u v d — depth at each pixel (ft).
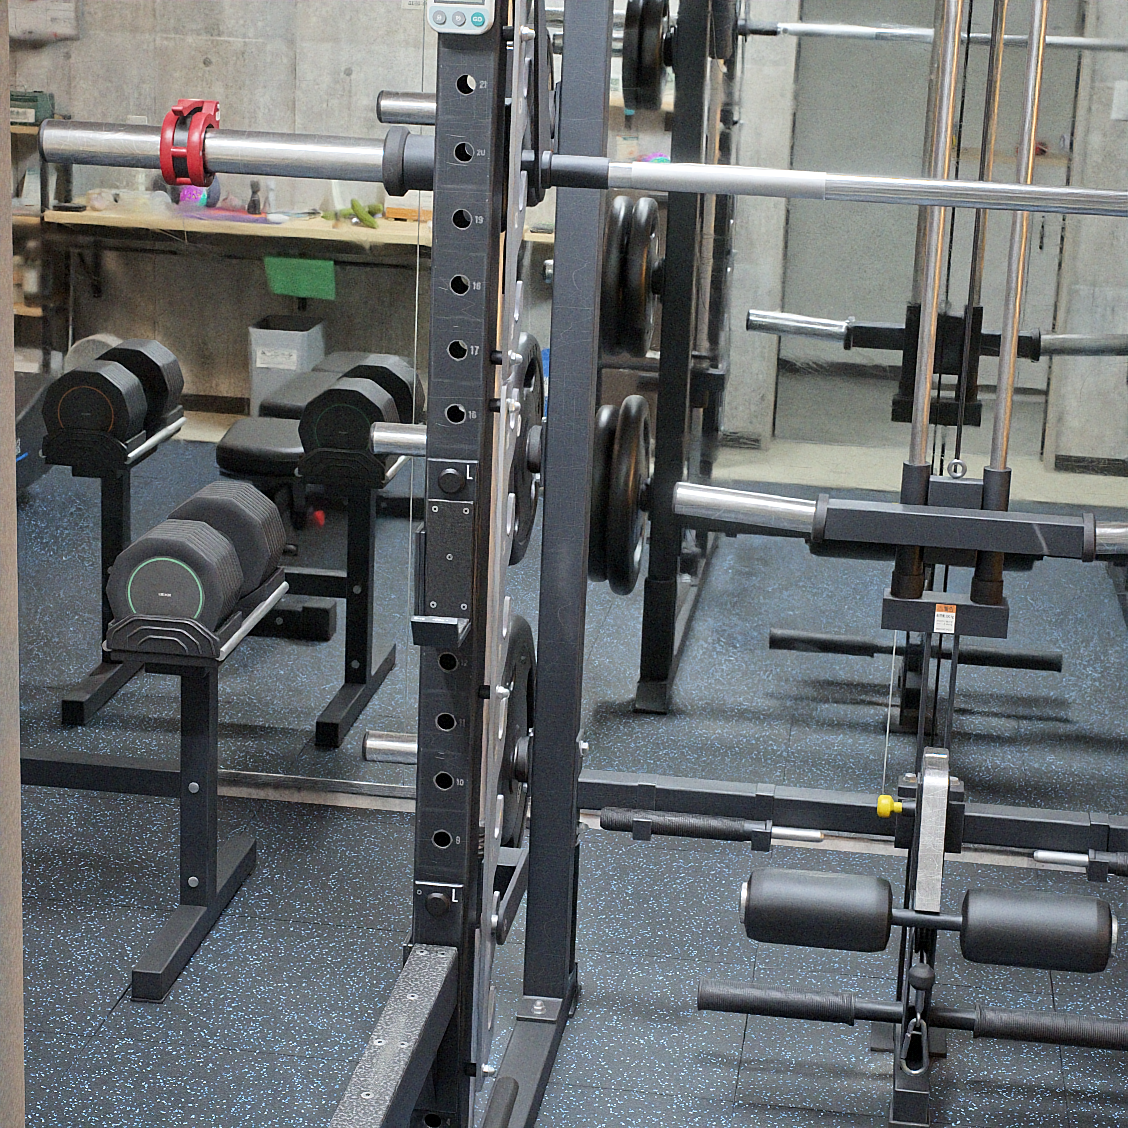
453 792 9.122
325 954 13.739
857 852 15.570
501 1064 12.087
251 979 13.386
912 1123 11.918
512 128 8.521
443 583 8.879
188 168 9.059
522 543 12.190
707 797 12.381
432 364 8.726
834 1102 12.303
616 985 13.511
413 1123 9.485
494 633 8.989
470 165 8.531
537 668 12.307
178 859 14.977
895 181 8.820
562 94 11.579
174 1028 12.777
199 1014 12.947
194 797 13.687
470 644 8.969
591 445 12.098
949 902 14.850
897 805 12.132
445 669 9.014
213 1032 12.752
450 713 9.046
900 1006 12.341
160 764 13.765
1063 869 15.424
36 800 15.827
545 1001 12.729
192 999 13.116
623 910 14.515
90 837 15.259
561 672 12.293
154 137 9.102
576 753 12.402
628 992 13.432
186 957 13.475
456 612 8.900
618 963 13.791
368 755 12.576
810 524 12.142
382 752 12.557
